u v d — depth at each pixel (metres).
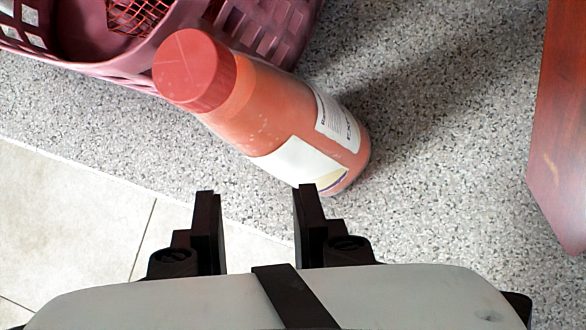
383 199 0.517
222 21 0.425
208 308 0.157
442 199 0.504
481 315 0.156
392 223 0.514
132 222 1.498
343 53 0.531
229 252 1.429
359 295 0.160
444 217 0.503
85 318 0.159
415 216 0.510
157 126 0.575
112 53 0.584
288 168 0.454
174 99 0.359
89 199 1.532
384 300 0.157
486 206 0.495
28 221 1.577
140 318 0.155
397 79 0.518
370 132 0.522
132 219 1.498
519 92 0.492
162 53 0.363
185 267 0.200
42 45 0.613
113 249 1.509
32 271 1.568
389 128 0.518
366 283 0.167
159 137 0.574
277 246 1.400
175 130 0.569
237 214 0.550
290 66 0.531
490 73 0.498
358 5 0.529
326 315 0.141
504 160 0.493
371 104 0.523
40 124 0.609
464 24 0.505
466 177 0.500
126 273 1.497
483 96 0.499
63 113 0.602
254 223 0.546
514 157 0.491
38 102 0.611
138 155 0.579
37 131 0.610
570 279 0.476
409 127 0.514
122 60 0.390
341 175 0.496
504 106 0.494
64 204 1.550
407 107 0.515
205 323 0.150
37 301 1.561
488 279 0.493
